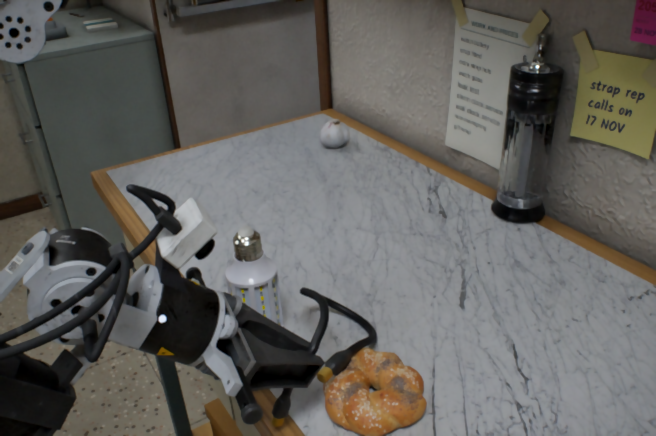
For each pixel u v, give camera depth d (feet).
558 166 2.561
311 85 8.057
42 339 1.016
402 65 3.253
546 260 2.338
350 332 2.031
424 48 3.060
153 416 5.625
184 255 1.273
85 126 6.820
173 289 1.318
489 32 2.649
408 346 1.958
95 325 1.144
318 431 1.677
